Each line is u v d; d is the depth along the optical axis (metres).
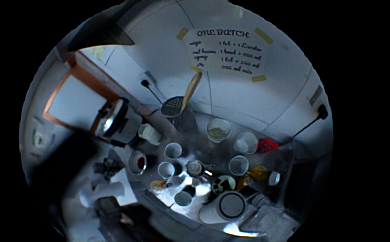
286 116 0.107
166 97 0.468
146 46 0.133
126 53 0.165
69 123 0.573
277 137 0.209
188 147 0.406
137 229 0.666
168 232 0.718
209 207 0.166
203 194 0.292
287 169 0.099
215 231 0.515
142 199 1.178
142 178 0.438
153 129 0.426
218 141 0.313
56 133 0.392
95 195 0.269
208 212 0.156
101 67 0.265
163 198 0.346
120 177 0.574
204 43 0.089
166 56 0.172
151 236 0.594
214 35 0.054
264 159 0.231
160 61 0.202
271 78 0.071
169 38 0.095
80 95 0.581
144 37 0.090
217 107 0.339
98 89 0.797
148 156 0.478
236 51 0.072
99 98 0.903
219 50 0.093
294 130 0.098
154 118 0.582
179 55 0.157
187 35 0.076
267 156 0.227
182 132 0.450
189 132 0.434
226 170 0.297
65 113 0.454
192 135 0.421
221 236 0.408
